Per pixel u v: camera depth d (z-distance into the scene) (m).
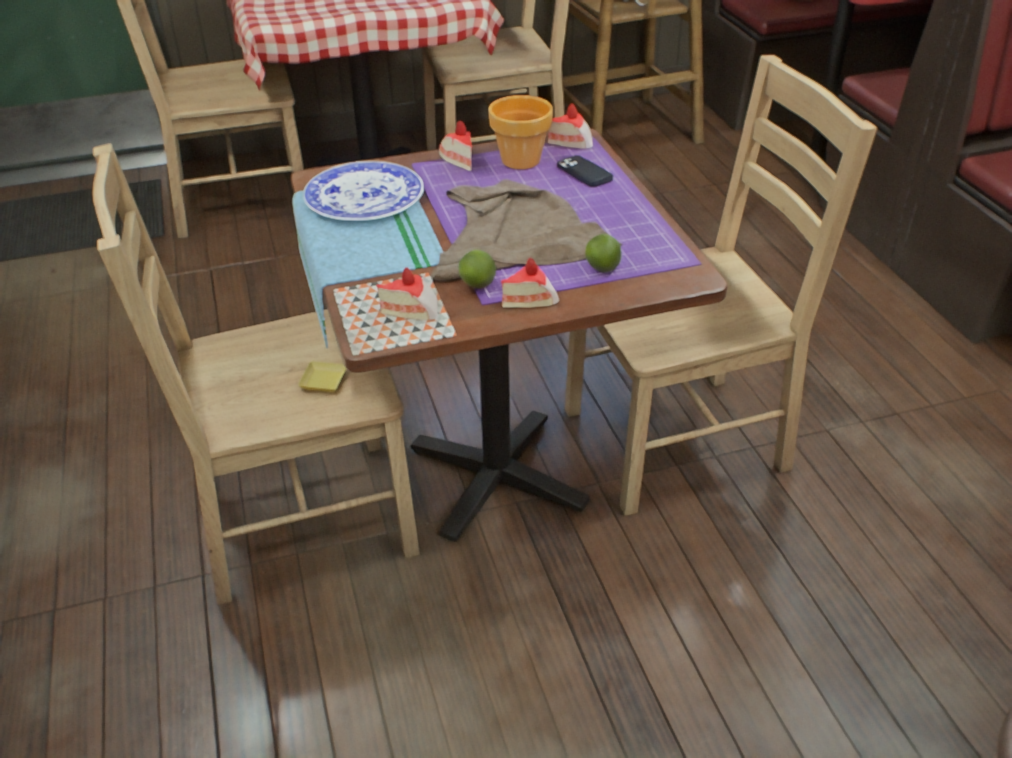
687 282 1.915
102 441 2.698
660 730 2.004
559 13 3.419
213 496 2.066
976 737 1.982
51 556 2.383
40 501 2.526
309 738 2.001
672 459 2.614
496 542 2.397
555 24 3.450
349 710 2.049
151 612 2.251
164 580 2.322
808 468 2.579
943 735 1.987
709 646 2.158
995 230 2.799
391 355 1.757
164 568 2.350
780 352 2.303
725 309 2.352
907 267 3.210
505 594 2.277
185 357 2.237
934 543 2.376
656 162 3.917
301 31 3.025
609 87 3.778
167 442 2.691
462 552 2.375
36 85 3.766
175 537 2.425
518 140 2.214
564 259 1.971
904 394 2.803
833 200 2.087
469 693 2.076
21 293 3.262
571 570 2.327
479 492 2.458
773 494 2.508
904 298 3.168
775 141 2.284
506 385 2.348
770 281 3.255
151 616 2.242
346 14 3.075
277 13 3.118
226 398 2.124
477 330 1.804
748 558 2.348
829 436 2.672
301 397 2.123
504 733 2.004
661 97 4.396
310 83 3.934
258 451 2.044
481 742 1.989
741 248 3.415
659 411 2.761
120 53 3.785
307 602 2.266
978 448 2.628
